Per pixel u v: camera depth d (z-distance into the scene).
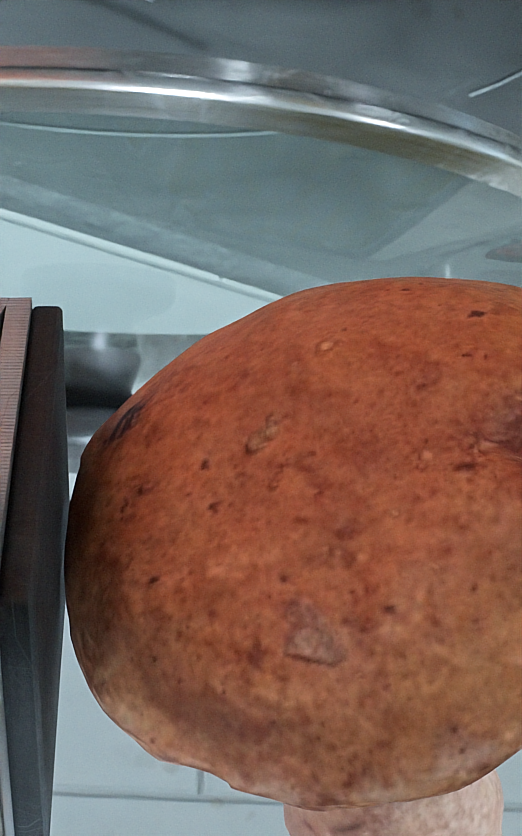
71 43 0.561
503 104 0.597
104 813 0.753
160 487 0.127
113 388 0.489
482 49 0.553
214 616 0.121
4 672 0.111
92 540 0.129
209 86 0.378
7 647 0.110
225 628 0.120
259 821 0.816
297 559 0.120
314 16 0.535
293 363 0.126
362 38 0.550
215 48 0.561
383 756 0.117
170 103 0.380
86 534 0.130
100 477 0.131
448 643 0.116
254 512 0.123
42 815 0.116
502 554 0.116
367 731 0.117
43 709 0.115
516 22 0.533
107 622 0.126
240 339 0.132
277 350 0.128
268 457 0.124
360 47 0.556
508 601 0.116
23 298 0.135
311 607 0.118
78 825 0.742
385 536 0.118
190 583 0.122
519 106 0.598
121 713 0.124
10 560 0.111
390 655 0.116
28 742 0.113
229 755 0.120
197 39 0.555
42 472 0.119
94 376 0.488
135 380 0.498
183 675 0.121
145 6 0.532
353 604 0.117
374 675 0.116
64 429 0.137
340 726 0.117
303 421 0.124
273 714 0.118
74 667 0.748
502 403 0.120
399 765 0.117
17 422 0.123
